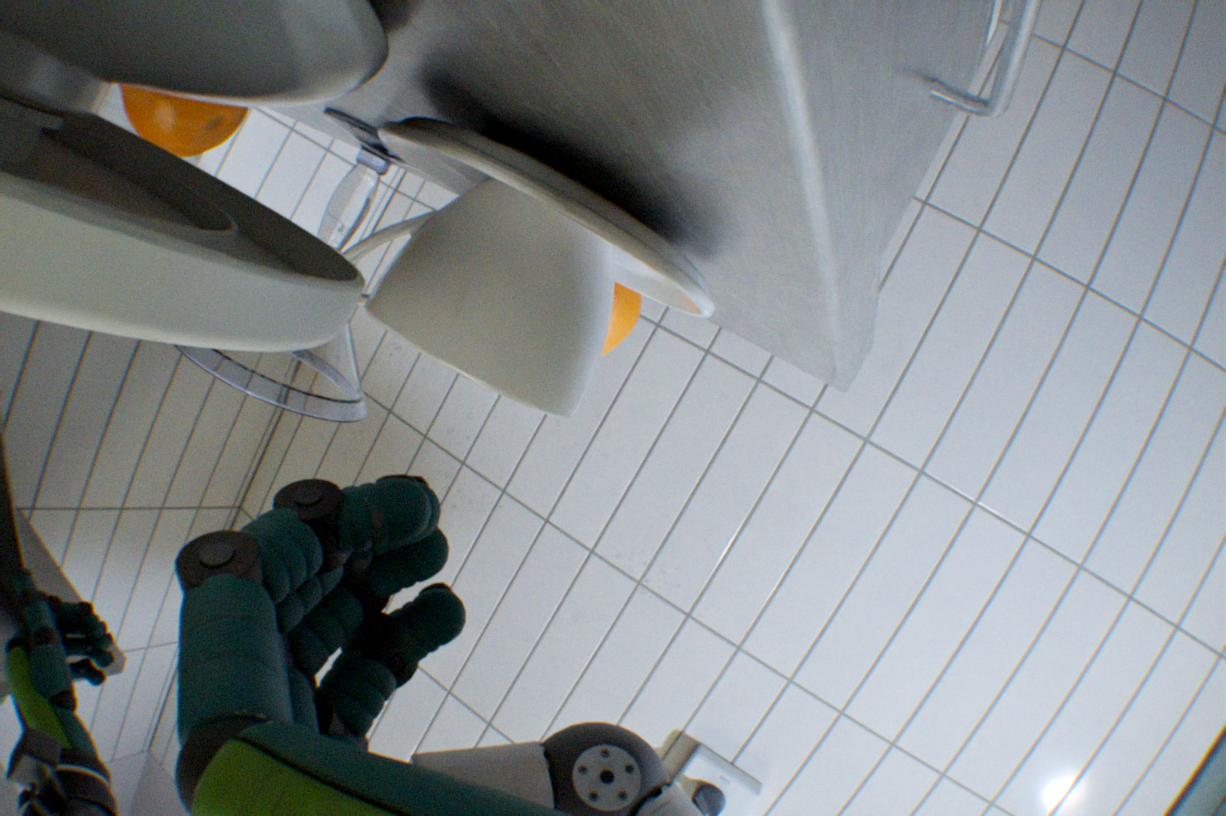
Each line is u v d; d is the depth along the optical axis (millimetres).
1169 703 618
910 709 715
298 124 791
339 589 150
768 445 793
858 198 173
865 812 719
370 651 157
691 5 87
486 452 907
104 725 973
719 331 822
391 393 963
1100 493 668
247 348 123
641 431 842
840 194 154
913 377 745
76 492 764
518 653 872
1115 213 678
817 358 363
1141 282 665
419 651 163
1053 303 698
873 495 750
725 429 810
